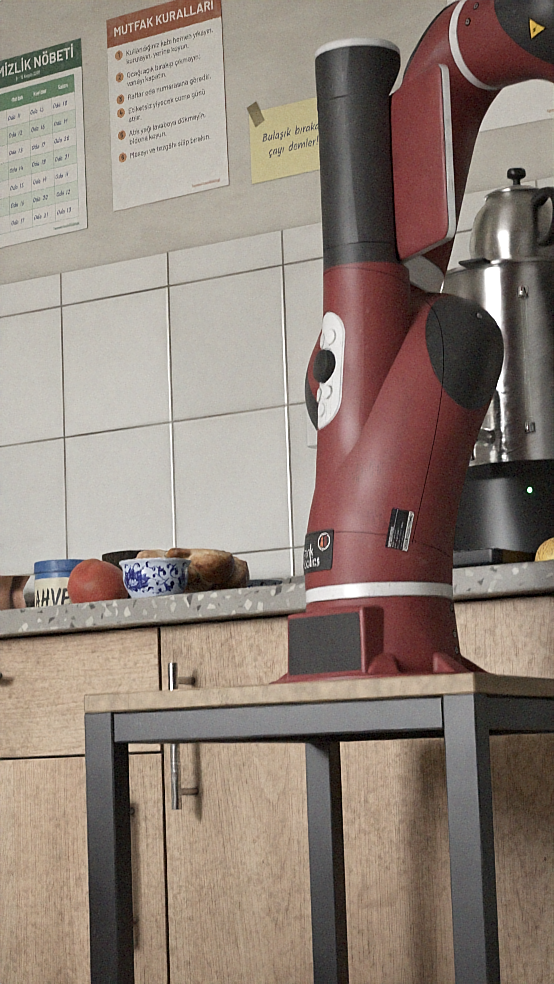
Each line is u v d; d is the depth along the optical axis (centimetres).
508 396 253.5
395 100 206.4
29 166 339.7
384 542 197.7
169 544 317.8
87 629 265.9
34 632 267.9
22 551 332.8
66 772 267.0
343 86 206.4
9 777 271.8
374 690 178.0
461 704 174.6
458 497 202.7
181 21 325.8
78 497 327.8
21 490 334.0
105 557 303.5
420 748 240.3
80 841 264.9
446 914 236.8
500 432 253.4
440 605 199.6
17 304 337.6
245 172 317.1
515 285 254.8
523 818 232.8
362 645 194.9
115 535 323.3
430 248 201.5
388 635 196.5
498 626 236.4
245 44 319.1
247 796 252.2
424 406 200.0
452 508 201.5
